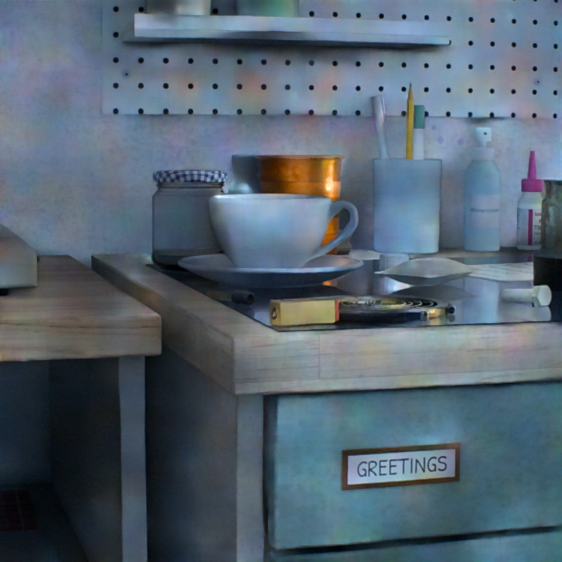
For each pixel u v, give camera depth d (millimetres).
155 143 1433
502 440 905
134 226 1435
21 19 1384
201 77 1415
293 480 868
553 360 896
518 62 1508
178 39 1353
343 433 874
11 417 1386
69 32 1398
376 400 878
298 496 870
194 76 1413
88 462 1125
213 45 1415
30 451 1394
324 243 1234
